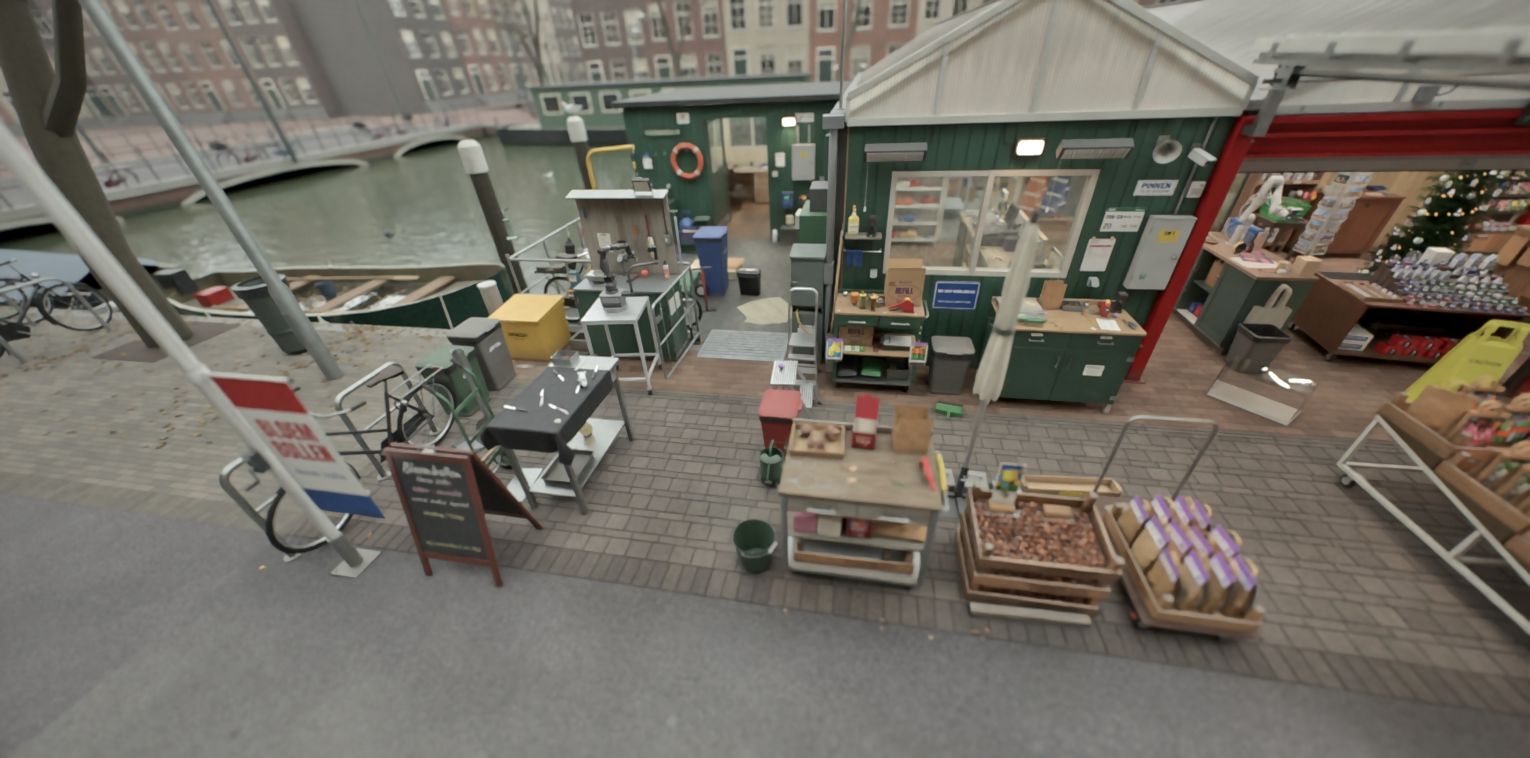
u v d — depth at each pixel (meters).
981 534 2.982
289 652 3.006
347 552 3.425
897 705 2.613
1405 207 7.234
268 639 3.082
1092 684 2.655
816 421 3.194
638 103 8.223
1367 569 3.141
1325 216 5.480
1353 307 4.820
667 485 4.044
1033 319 4.204
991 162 4.160
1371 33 2.895
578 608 3.162
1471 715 2.459
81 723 2.721
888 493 2.716
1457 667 2.645
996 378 3.101
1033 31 3.603
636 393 5.196
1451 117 3.431
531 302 5.847
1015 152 4.056
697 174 8.723
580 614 3.127
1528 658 2.666
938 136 4.123
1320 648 2.756
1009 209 5.766
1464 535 3.317
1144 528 3.080
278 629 3.135
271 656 2.990
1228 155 3.776
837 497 2.709
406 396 4.155
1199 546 2.843
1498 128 3.452
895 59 7.217
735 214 10.896
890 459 2.940
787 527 2.945
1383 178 7.091
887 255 4.770
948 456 4.179
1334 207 5.477
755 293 7.129
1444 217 4.998
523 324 5.560
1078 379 4.393
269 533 3.249
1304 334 5.569
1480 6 2.530
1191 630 2.720
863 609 3.070
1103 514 3.398
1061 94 3.783
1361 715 2.480
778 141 8.273
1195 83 3.603
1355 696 2.551
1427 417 3.266
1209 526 2.963
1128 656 2.769
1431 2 2.824
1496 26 2.316
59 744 2.638
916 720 2.550
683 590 3.237
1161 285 4.378
